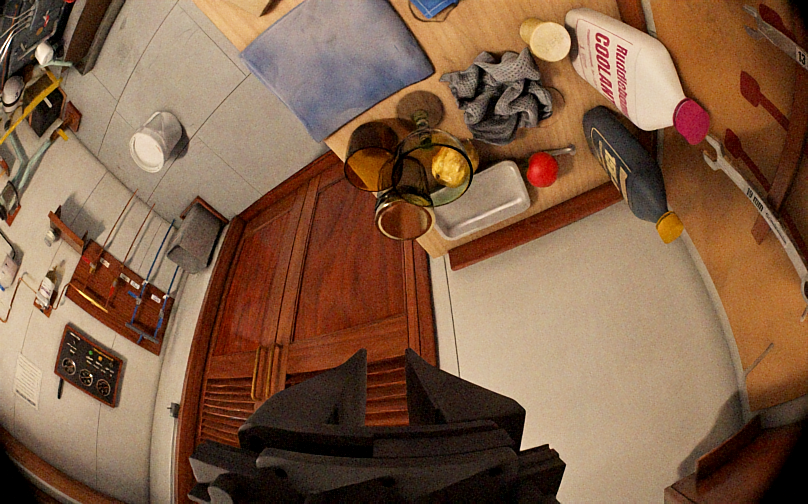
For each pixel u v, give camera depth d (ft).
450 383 0.281
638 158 1.026
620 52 0.714
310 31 1.063
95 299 3.585
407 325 2.547
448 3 0.986
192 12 2.831
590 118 1.321
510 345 1.724
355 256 3.493
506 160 1.541
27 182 2.296
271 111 4.329
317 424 0.185
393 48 1.136
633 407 1.050
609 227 1.743
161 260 5.535
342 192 4.497
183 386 3.501
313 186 5.117
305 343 3.066
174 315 5.349
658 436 0.842
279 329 3.440
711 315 0.982
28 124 2.188
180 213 5.832
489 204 1.870
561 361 1.478
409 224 1.444
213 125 4.361
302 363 2.916
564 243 1.897
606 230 1.747
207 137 4.517
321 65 1.189
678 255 1.316
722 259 0.825
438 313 2.156
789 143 0.207
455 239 1.992
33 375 1.455
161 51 3.141
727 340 0.813
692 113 0.525
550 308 1.710
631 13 0.814
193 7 2.775
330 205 4.475
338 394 0.250
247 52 1.087
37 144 2.547
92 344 3.082
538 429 1.305
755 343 0.498
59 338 2.450
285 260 4.253
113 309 3.927
